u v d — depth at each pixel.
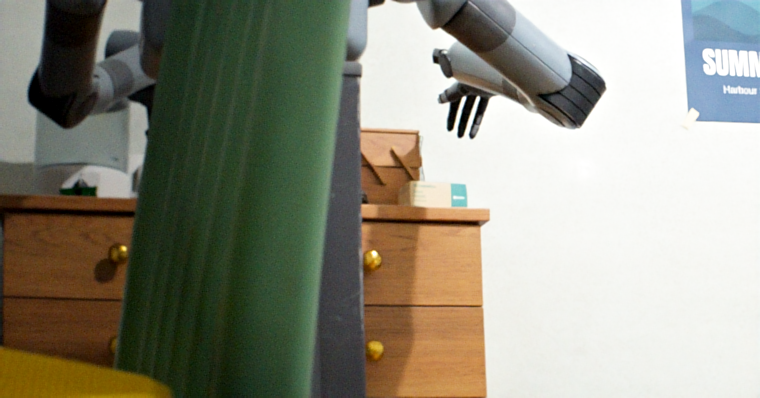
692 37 3.328
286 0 0.535
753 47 3.378
